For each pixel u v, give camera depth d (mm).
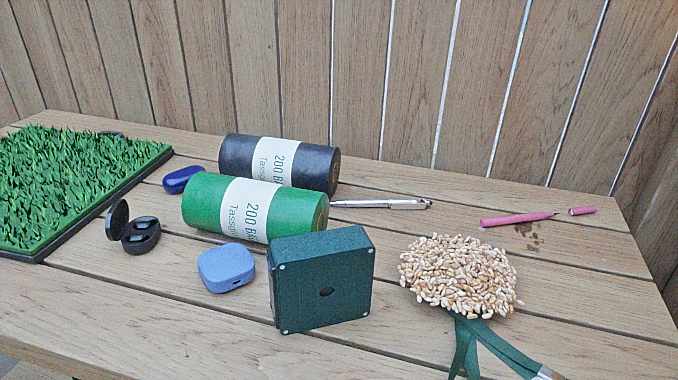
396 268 515
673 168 657
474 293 443
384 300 470
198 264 479
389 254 536
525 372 395
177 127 953
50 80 993
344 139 846
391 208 619
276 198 507
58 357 409
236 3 772
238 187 522
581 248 555
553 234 579
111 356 402
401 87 761
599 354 416
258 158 620
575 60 661
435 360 406
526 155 756
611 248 556
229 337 424
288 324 419
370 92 782
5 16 939
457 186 682
